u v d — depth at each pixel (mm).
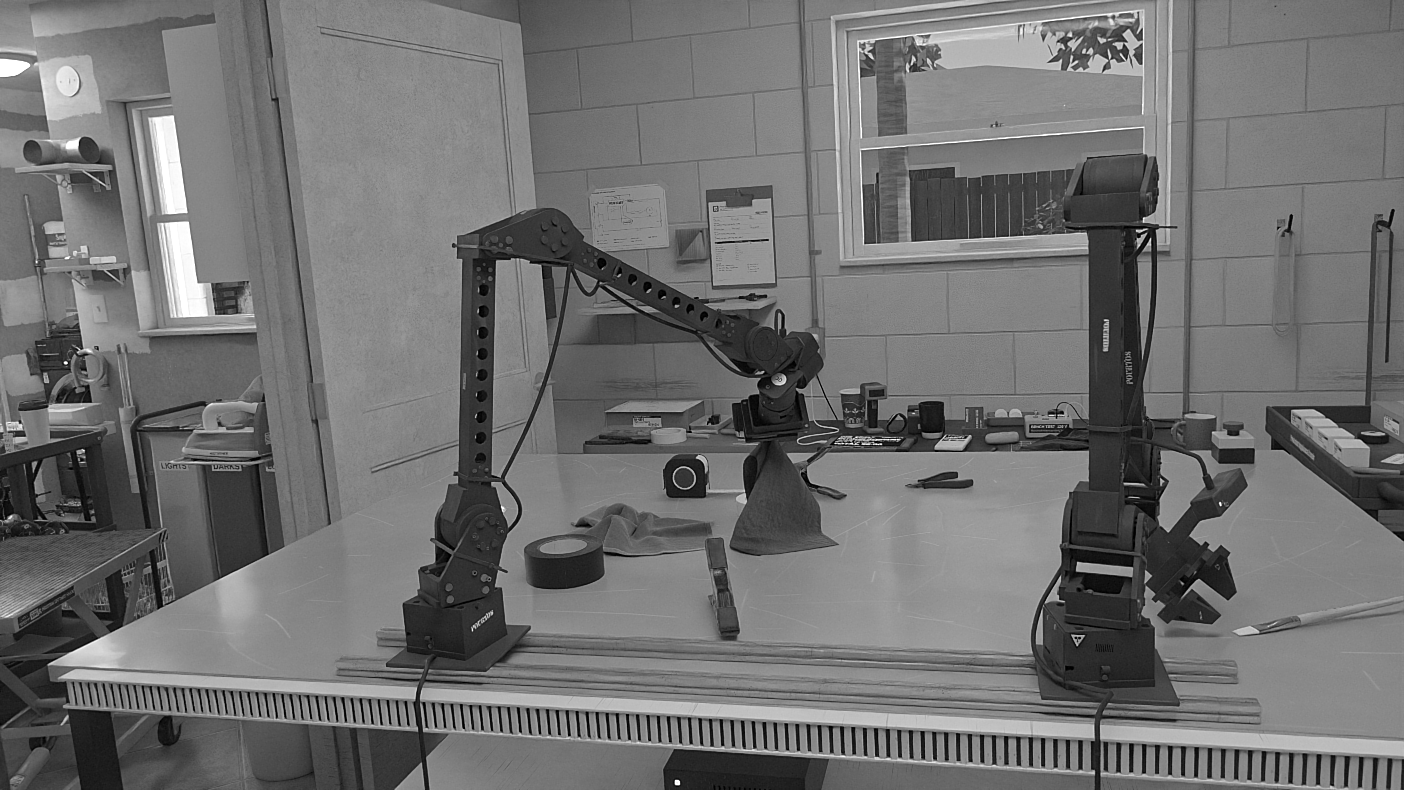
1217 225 3098
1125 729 1098
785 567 1667
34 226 6232
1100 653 1124
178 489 3874
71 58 4141
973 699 1157
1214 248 3111
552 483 2326
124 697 1387
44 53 4173
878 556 1694
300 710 1325
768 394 1611
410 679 1326
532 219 1325
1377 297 3014
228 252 2616
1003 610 1435
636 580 1649
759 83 3402
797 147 3404
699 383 3640
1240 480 1321
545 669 1282
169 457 3863
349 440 2546
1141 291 3188
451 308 2887
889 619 1427
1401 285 2992
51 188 6344
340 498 2524
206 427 2699
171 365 4266
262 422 2633
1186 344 3159
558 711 1236
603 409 3760
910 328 3403
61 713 3063
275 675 1364
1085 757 1092
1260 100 3010
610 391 3740
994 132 3325
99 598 3917
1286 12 2954
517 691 1276
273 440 2556
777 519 1766
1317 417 2610
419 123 2759
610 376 3730
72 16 4105
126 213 4219
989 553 1675
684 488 2128
